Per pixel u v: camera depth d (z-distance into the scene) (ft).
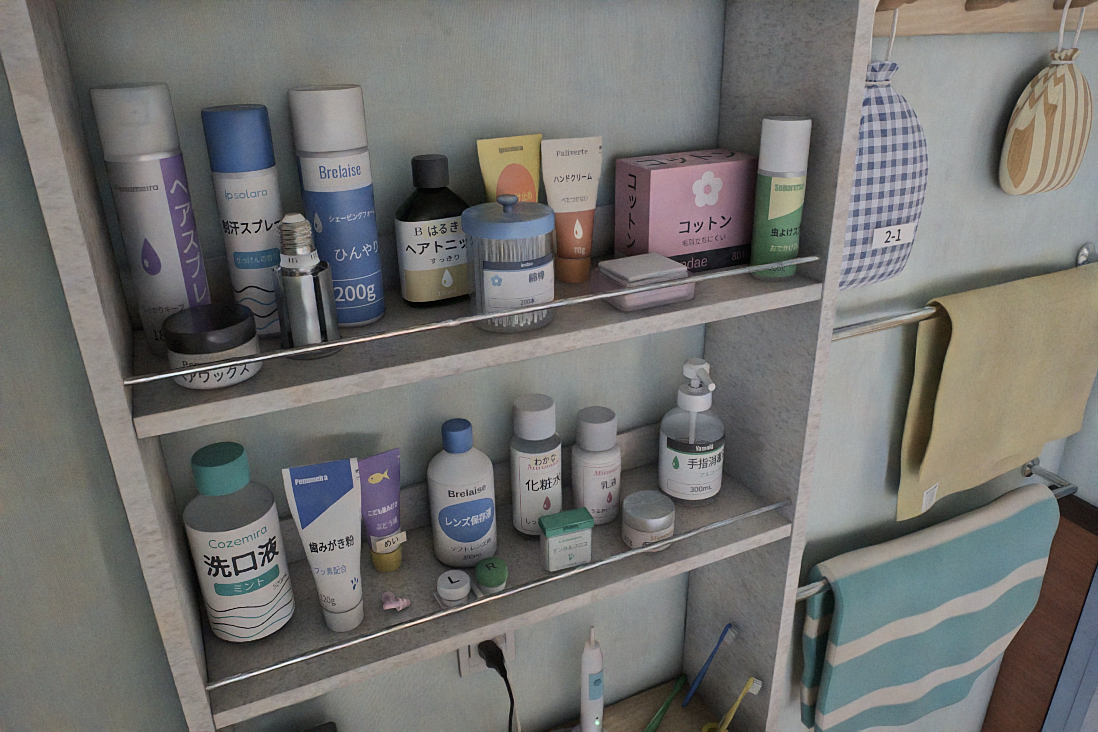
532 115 2.571
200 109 2.164
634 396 3.178
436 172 2.256
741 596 3.326
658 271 2.354
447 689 3.332
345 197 2.113
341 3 2.215
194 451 2.506
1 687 2.516
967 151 3.468
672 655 3.875
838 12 2.275
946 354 3.409
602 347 3.024
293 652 2.383
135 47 2.047
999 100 3.438
